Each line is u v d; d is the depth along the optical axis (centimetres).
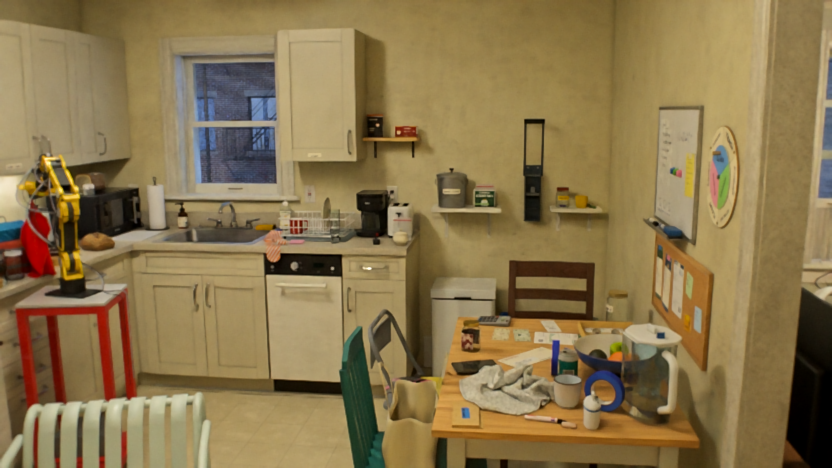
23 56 346.6
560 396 213.6
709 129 216.3
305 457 336.9
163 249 399.4
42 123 363.4
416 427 225.4
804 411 206.8
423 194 440.2
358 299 393.6
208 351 409.5
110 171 462.7
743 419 179.6
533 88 421.0
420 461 226.9
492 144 429.7
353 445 223.7
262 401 402.8
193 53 442.1
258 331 403.4
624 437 194.9
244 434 360.9
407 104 431.7
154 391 416.2
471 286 415.8
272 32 433.8
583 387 231.1
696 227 229.2
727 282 196.4
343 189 445.7
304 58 402.3
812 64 162.3
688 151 237.4
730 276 193.9
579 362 254.3
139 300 411.4
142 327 414.2
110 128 433.0
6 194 382.2
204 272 401.2
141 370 419.3
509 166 430.8
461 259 444.5
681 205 246.1
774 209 169.2
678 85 256.3
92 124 410.8
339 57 399.9
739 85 188.0
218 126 458.9
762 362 176.0
